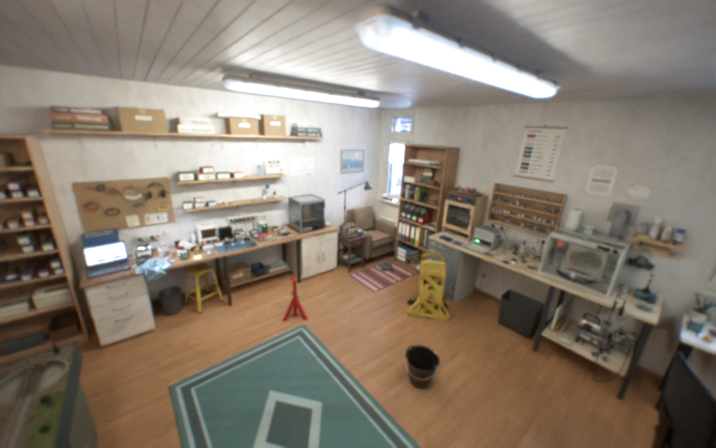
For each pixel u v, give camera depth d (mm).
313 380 2540
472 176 3920
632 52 1270
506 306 3314
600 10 882
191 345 2885
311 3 924
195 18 1101
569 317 3205
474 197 3634
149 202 3198
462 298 3944
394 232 4973
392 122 4913
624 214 2664
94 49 1659
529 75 1470
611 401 2473
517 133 3383
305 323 3290
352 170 4995
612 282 2497
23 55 1907
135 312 2877
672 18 913
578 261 2970
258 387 2447
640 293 2532
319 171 4568
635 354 2360
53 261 2567
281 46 1424
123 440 1998
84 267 2994
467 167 3958
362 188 5268
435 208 4102
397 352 2917
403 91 2740
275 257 4452
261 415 2210
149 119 2848
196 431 2074
